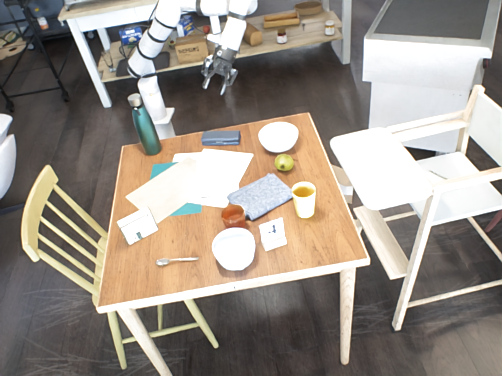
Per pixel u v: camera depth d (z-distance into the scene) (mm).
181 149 1749
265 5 4751
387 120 2494
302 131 1729
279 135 1702
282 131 1699
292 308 1992
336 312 1947
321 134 2921
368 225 1880
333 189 1466
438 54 2120
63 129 3412
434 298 1772
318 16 3756
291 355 1830
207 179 1587
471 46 2034
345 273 1325
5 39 4745
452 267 2037
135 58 1908
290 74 3569
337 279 2073
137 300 1244
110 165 2983
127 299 1250
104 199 2729
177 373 1839
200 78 3725
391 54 2221
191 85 3657
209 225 1420
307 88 3374
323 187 1479
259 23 3815
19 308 2198
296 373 1772
